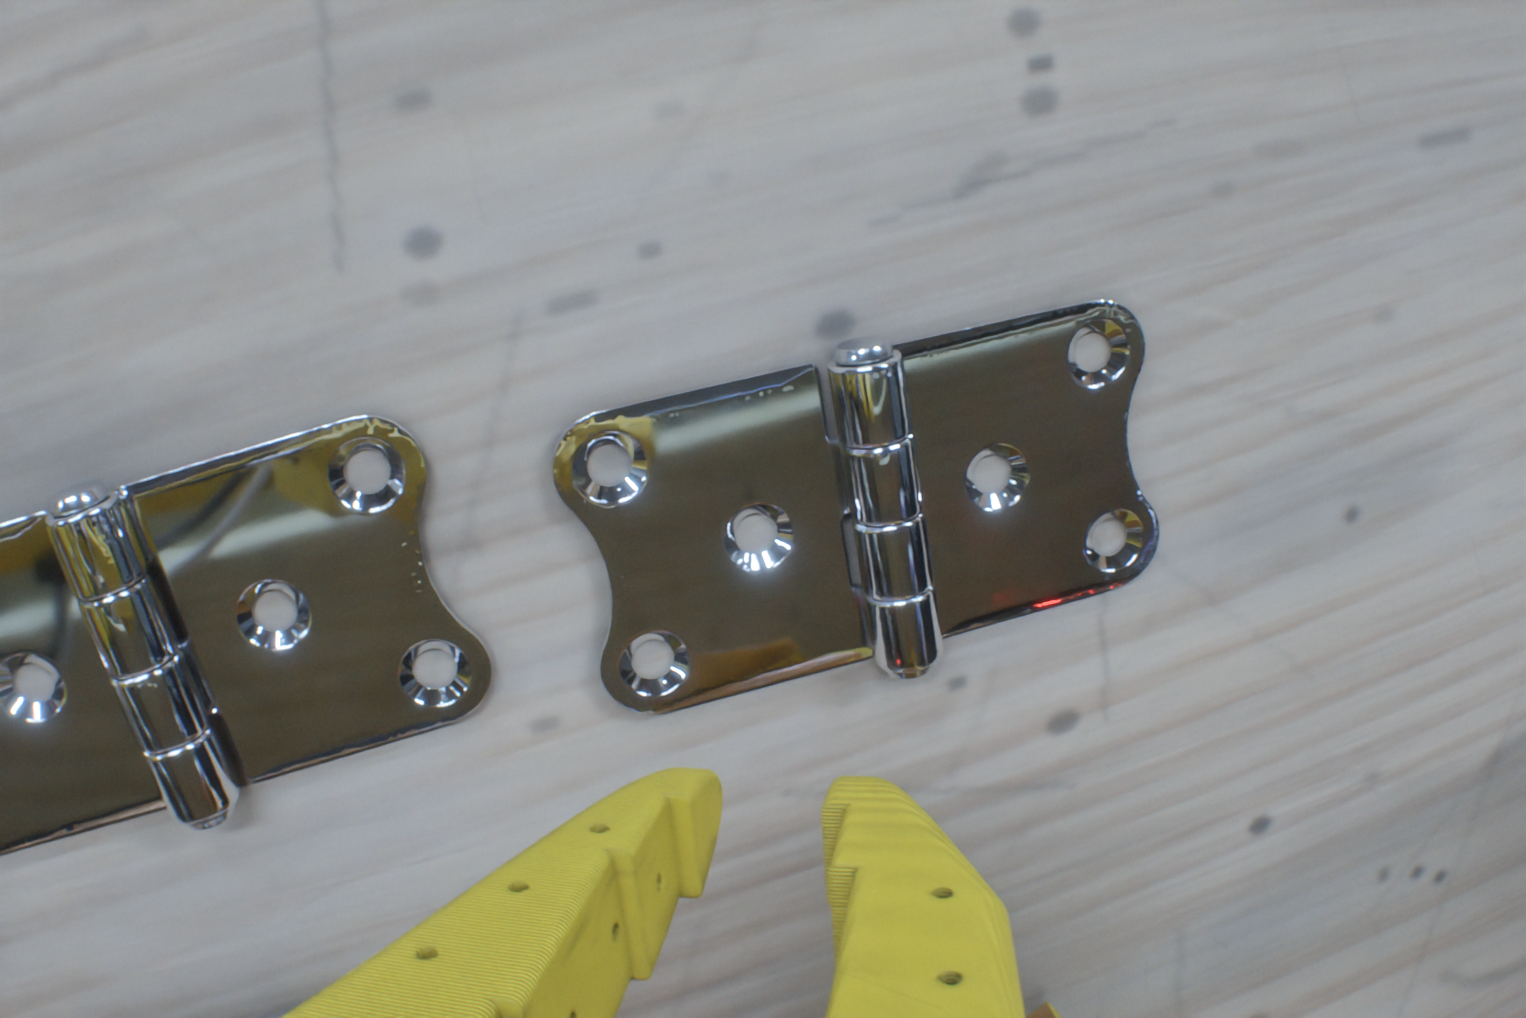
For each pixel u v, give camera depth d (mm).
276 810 179
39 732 165
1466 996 258
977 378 184
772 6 165
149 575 160
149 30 147
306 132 155
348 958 188
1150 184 185
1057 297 187
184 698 162
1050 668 204
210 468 161
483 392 170
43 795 167
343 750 177
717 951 204
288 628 171
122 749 168
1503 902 252
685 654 186
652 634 184
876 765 201
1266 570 210
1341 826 232
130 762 169
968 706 202
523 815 189
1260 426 202
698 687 187
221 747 169
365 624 172
